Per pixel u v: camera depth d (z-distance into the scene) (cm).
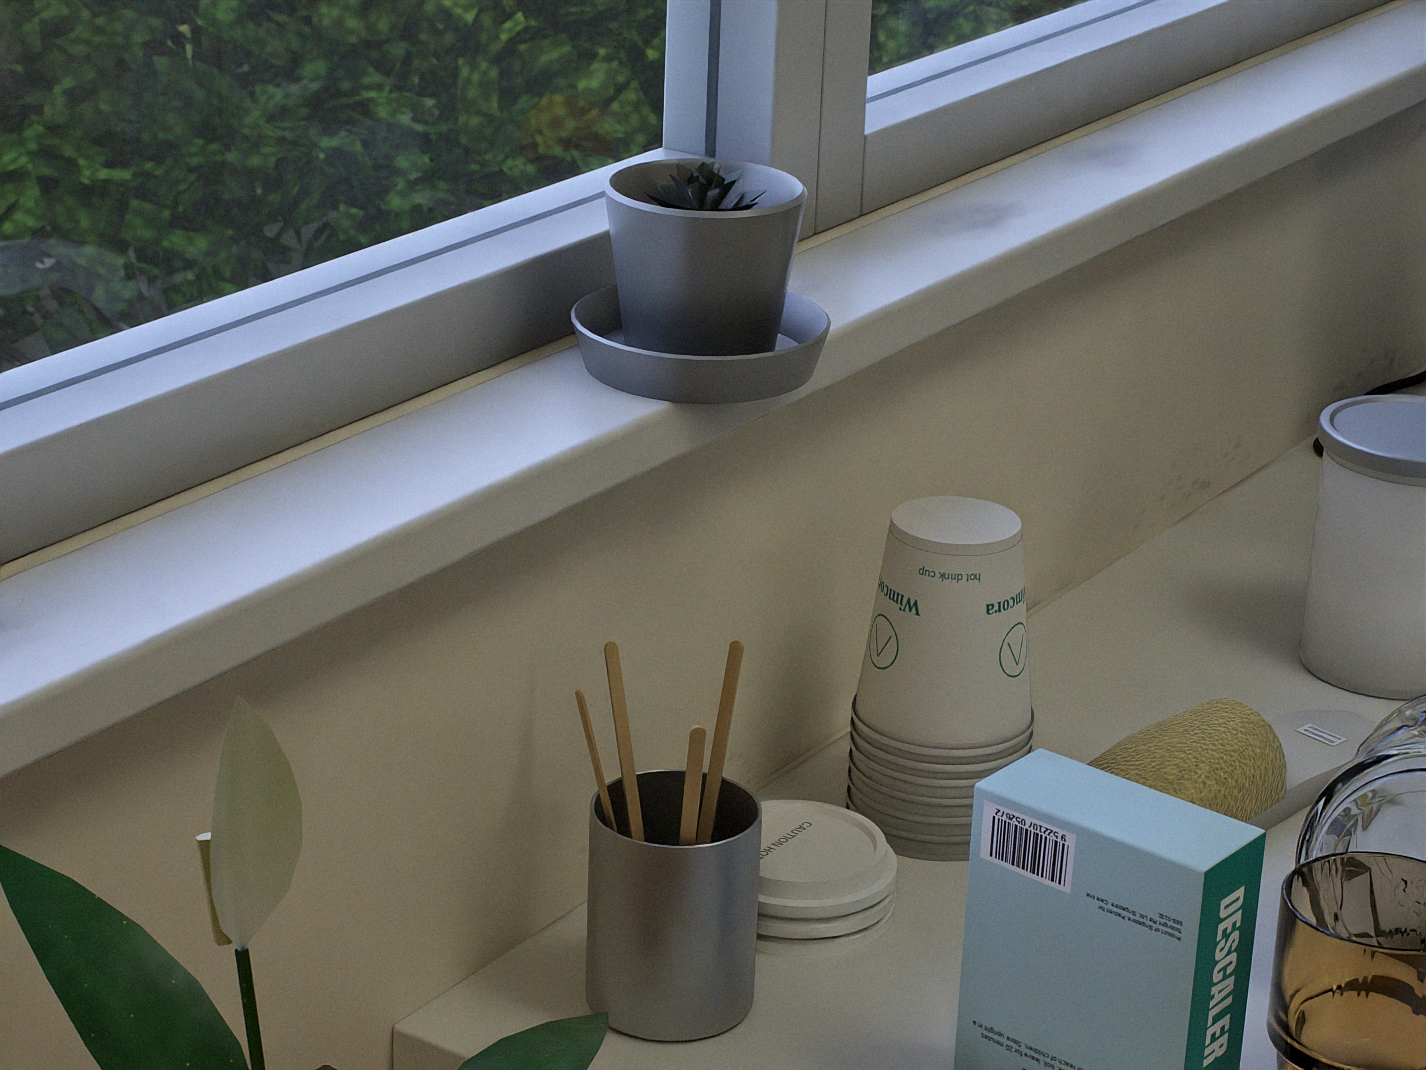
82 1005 87.4
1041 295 152.9
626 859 118.3
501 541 114.8
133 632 100.3
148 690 100.2
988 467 152.7
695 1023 120.5
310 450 116.8
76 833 103.5
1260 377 178.5
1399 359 196.6
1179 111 167.4
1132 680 153.5
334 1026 118.4
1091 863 110.1
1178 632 159.1
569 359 126.5
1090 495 163.2
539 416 120.2
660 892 118.3
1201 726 138.5
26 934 88.0
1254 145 162.5
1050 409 156.8
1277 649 157.6
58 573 104.5
